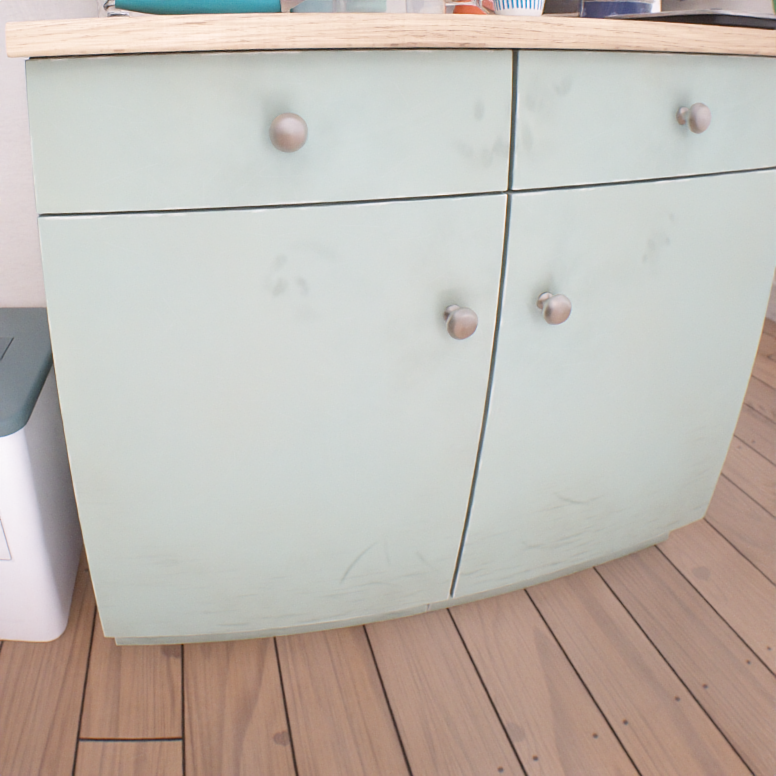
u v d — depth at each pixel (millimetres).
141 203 499
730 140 548
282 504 559
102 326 512
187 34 459
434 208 523
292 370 535
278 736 508
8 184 876
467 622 650
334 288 526
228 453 543
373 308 533
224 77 489
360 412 549
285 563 573
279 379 535
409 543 585
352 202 523
